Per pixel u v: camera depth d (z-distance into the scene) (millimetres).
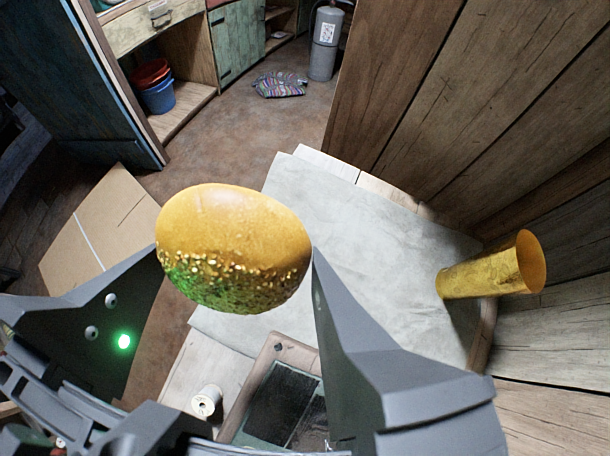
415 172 457
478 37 170
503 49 161
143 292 81
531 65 151
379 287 294
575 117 151
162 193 1099
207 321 255
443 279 287
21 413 338
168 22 657
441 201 488
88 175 1090
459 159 365
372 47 267
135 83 912
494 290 191
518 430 133
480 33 164
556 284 201
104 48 443
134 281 75
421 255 318
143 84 934
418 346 267
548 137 208
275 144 1286
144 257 81
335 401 56
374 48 267
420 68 261
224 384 229
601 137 135
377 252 313
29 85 424
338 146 504
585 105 128
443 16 173
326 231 317
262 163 1225
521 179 305
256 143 1276
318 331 82
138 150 933
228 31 1051
